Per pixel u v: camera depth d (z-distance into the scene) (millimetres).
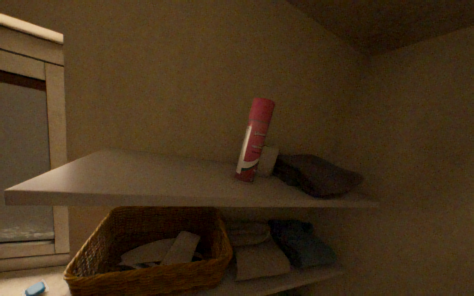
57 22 312
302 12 476
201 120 468
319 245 549
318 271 510
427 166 434
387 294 474
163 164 366
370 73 603
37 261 528
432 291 397
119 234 447
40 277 512
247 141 349
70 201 194
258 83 495
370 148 569
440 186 408
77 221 433
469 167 372
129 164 319
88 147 391
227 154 532
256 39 453
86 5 319
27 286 482
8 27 359
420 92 467
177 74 411
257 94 505
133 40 360
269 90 515
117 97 381
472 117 377
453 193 388
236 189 319
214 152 513
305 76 547
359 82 638
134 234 462
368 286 520
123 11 340
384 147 531
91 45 339
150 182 264
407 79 499
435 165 421
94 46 341
